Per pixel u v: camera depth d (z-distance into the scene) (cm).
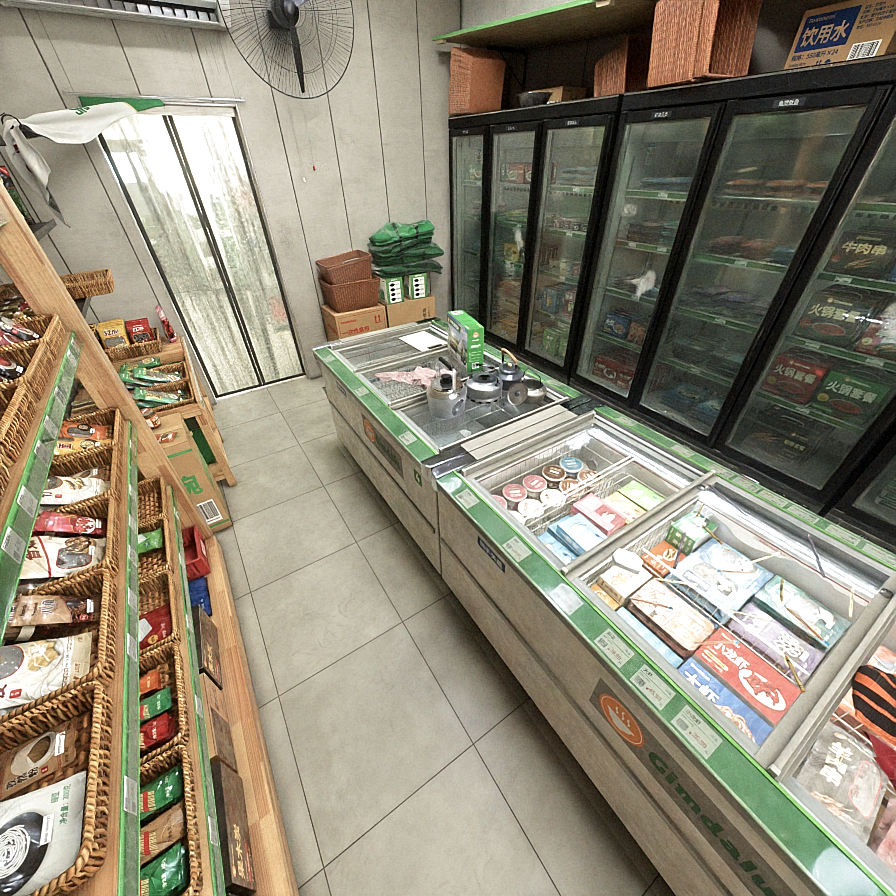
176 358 293.9
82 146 247.2
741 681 105.9
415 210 377.4
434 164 365.8
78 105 238.6
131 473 144.3
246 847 118.9
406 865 127.3
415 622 192.3
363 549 228.5
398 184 357.5
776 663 112.5
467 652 180.3
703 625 119.9
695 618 121.6
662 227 252.3
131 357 281.9
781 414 232.2
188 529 210.5
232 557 226.0
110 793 70.3
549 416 184.7
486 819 135.5
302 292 359.0
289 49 275.6
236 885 105.3
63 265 268.5
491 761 148.1
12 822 62.9
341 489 270.0
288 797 141.2
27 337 130.8
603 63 254.2
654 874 124.8
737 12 193.8
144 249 286.4
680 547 122.3
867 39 169.7
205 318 564.3
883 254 171.4
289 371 420.2
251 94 276.4
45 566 98.4
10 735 74.4
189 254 643.0
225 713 149.0
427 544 202.4
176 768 101.5
